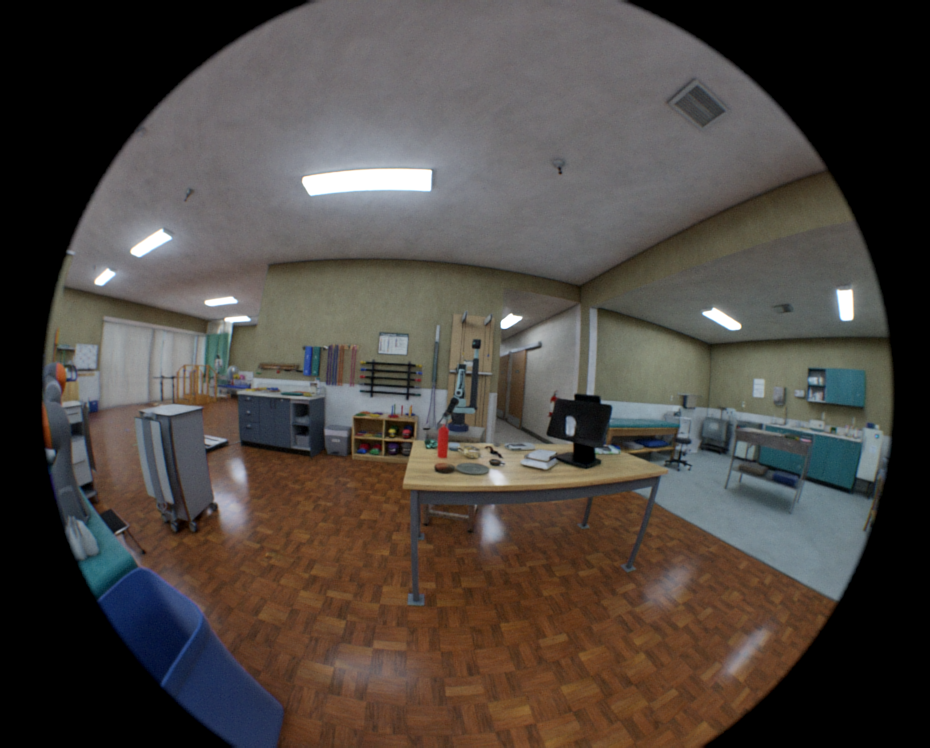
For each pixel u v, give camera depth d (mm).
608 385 4225
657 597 940
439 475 1130
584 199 1826
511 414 7381
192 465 1109
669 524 1757
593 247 2686
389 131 1161
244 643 438
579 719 323
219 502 1437
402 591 1146
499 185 1844
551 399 4711
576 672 587
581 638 792
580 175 1513
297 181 1521
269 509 1639
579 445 1480
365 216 2357
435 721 373
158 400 4127
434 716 398
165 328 4147
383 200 2087
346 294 3511
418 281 3658
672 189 1258
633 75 377
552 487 1099
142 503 785
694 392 4647
